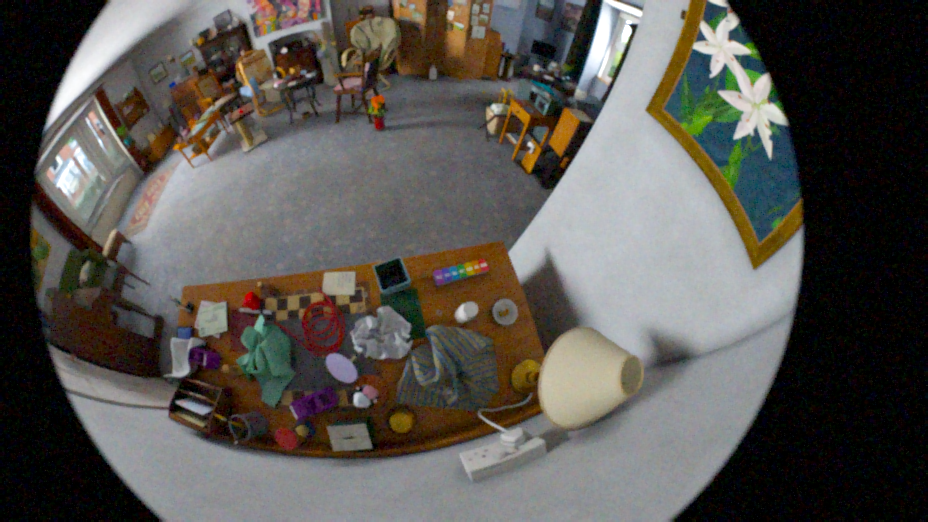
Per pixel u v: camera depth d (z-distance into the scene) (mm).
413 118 2581
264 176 2020
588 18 2046
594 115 1384
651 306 347
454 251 763
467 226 1713
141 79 1474
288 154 2208
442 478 246
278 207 1790
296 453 347
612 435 175
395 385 530
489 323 630
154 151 2292
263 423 405
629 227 421
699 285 210
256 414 416
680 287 263
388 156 2151
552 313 798
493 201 1861
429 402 501
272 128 2574
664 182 294
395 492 212
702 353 162
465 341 574
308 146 2275
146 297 1159
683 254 259
